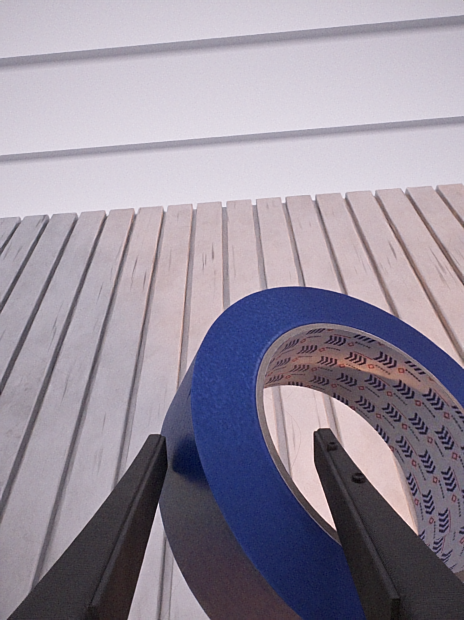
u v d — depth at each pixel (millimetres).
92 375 518
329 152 783
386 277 588
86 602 59
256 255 647
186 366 502
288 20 642
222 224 738
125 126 743
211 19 639
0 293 627
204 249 668
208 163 793
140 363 526
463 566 111
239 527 92
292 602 85
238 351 127
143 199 840
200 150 775
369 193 752
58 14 631
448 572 61
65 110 723
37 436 448
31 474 418
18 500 400
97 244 722
